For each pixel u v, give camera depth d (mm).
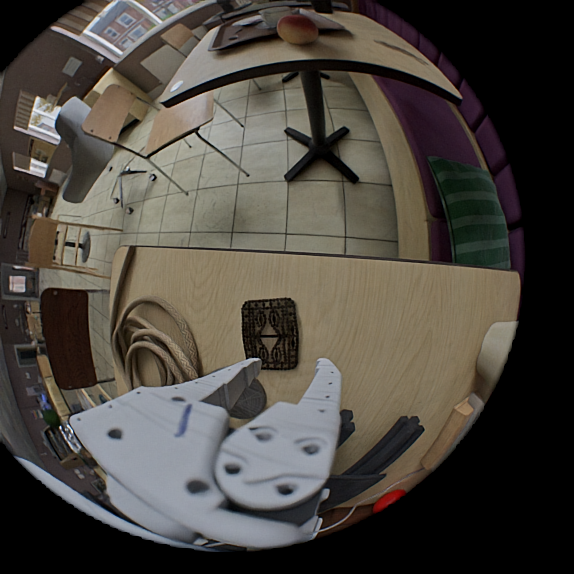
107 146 911
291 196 882
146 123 1720
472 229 126
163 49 936
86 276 1901
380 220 667
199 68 259
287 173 867
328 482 55
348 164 751
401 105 267
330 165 796
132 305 214
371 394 95
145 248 228
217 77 223
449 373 51
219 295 172
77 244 1440
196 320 181
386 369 95
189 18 569
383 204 661
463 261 156
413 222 416
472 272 56
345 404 105
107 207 1780
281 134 935
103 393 1348
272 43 182
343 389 109
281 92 958
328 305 129
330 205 789
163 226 1264
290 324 140
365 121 691
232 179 1049
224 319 167
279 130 943
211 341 171
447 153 193
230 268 170
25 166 2586
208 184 1125
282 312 141
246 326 153
